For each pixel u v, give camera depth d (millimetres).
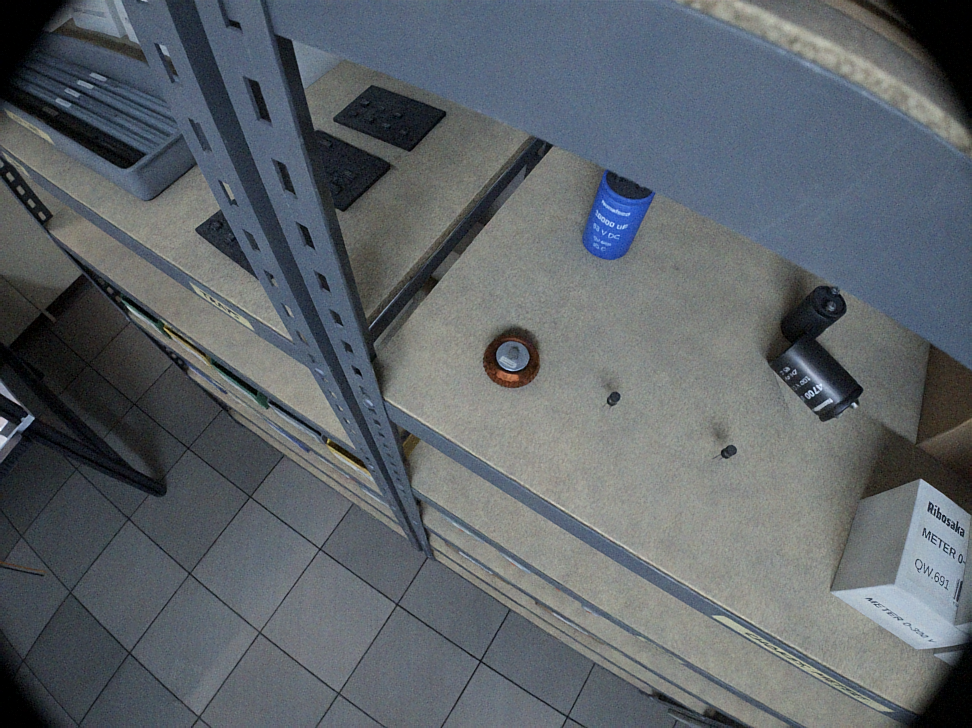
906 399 434
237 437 1856
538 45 103
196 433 1852
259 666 1513
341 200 495
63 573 1582
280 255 286
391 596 1639
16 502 1676
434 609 1628
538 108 116
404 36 119
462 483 700
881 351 457
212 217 478
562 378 424
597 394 419
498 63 112
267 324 434
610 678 1555
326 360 403
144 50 182
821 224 99
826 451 406
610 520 372
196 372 1423
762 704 588
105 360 1968
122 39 645
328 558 1682
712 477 391
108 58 555
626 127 108
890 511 338
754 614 344
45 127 477
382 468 720
